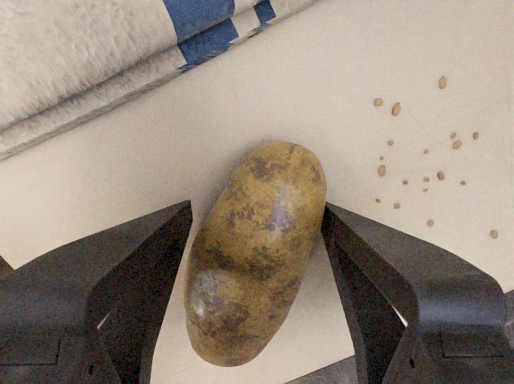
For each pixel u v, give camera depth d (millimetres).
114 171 143
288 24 124
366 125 140
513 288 177
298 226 123
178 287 167
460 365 70
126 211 150
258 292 129
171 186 146
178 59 120
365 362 106
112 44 104
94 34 102
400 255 91
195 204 150
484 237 164
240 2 105
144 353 104
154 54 114
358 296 117
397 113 138
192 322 144
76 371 68
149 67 121
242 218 121
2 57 104
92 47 104
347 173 148
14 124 120
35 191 144
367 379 105
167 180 145
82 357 70
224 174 145
